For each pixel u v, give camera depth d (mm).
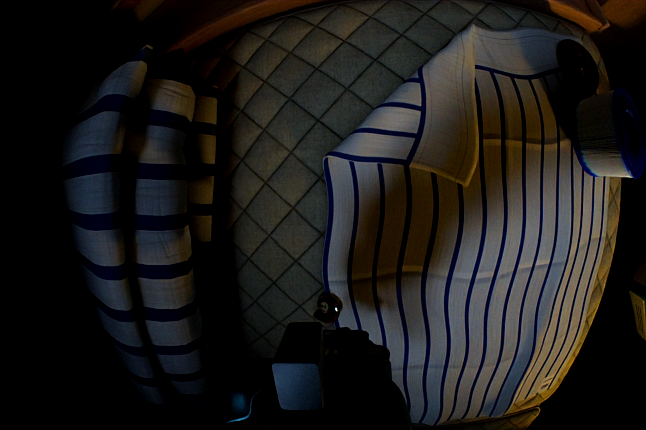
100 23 232
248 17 252
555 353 215
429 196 240
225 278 327
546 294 212
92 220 136
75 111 158
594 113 124
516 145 205
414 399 283
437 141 226
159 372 198
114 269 153
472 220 232
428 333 263
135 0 241
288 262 298
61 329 558
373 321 277
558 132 185
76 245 165
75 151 128
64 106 369
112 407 604
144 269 183
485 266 235
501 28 184
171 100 178
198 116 242
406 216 249
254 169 289
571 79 153
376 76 237
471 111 211
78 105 162
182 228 214
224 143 295
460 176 226
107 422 485
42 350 369
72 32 180
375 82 238
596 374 481
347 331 176
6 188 301
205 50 285
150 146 177
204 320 292
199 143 247
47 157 167
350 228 265
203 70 286
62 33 155
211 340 302
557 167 193
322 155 265
